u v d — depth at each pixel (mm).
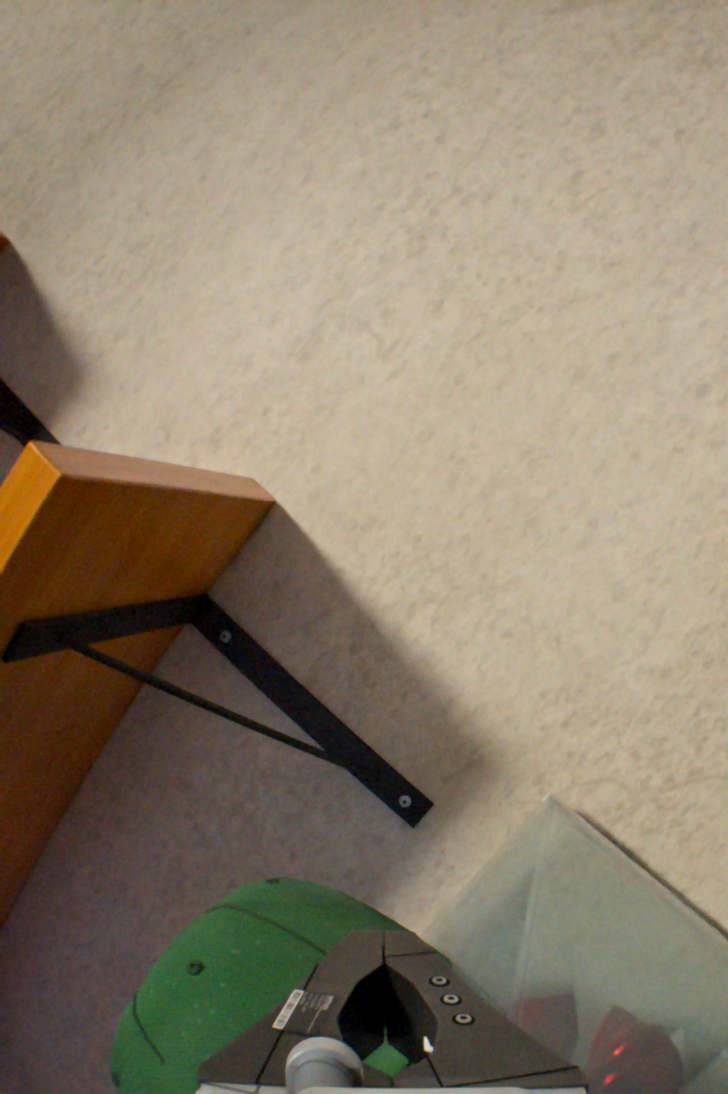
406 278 525
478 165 514
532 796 585
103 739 548
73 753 508
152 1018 297
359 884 588
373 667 565
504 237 525
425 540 554
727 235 533
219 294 517
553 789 585
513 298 532
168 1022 295
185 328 519
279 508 545
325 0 480
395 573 557
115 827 571
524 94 507
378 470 545
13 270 496
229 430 533
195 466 536
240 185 503
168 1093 290
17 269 497
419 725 573
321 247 517
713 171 524
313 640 560
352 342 530
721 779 591
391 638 563
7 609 314
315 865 584
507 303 532
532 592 564
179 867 579
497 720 576
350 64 492
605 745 582
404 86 499
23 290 500
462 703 573
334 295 523
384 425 541
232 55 482
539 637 569
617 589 567
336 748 567
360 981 215
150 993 302
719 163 523
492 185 518
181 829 575
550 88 507
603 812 590
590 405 547
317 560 552
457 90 503
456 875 591
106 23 463
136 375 521
